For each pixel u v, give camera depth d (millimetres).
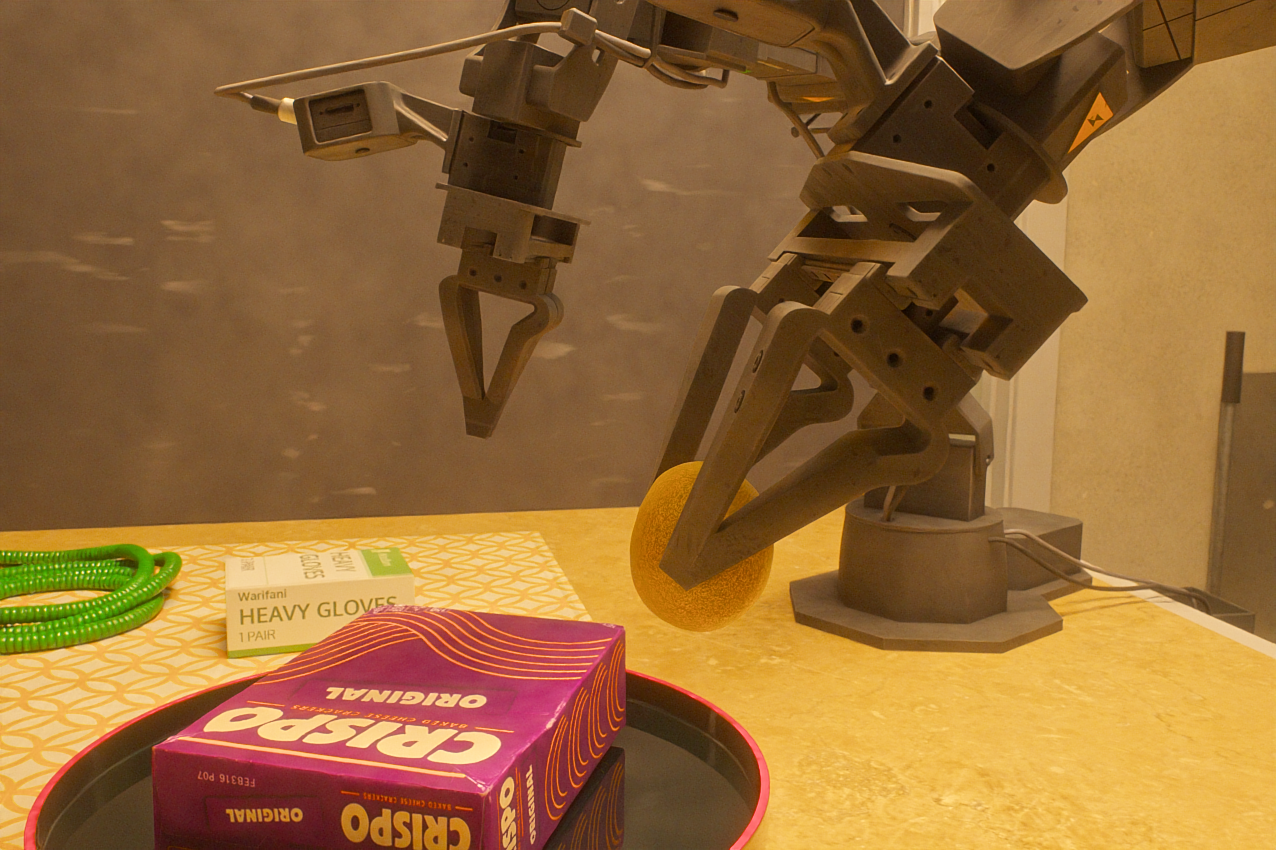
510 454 1309
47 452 1198
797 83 746
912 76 311
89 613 879
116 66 1166
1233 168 2121
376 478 1280
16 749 681
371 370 1263
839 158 317
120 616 883
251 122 1200
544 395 1308
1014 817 613
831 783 650
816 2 298
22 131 1154
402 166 1240
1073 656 859
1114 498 2157
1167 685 803
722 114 1306
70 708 742
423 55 539
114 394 1207
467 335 564
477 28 1237
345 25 1210
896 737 712
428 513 1293
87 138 1168
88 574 995
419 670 616
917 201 317
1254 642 904
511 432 1306
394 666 621
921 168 272
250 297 1223
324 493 1270
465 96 1243
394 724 550
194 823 525
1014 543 910
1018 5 312
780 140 1326
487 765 508
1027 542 987
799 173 1337
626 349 1318
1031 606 948
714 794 624
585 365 1311
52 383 1191
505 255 497
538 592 1003
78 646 856
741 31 336
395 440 1278
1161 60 342
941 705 764
